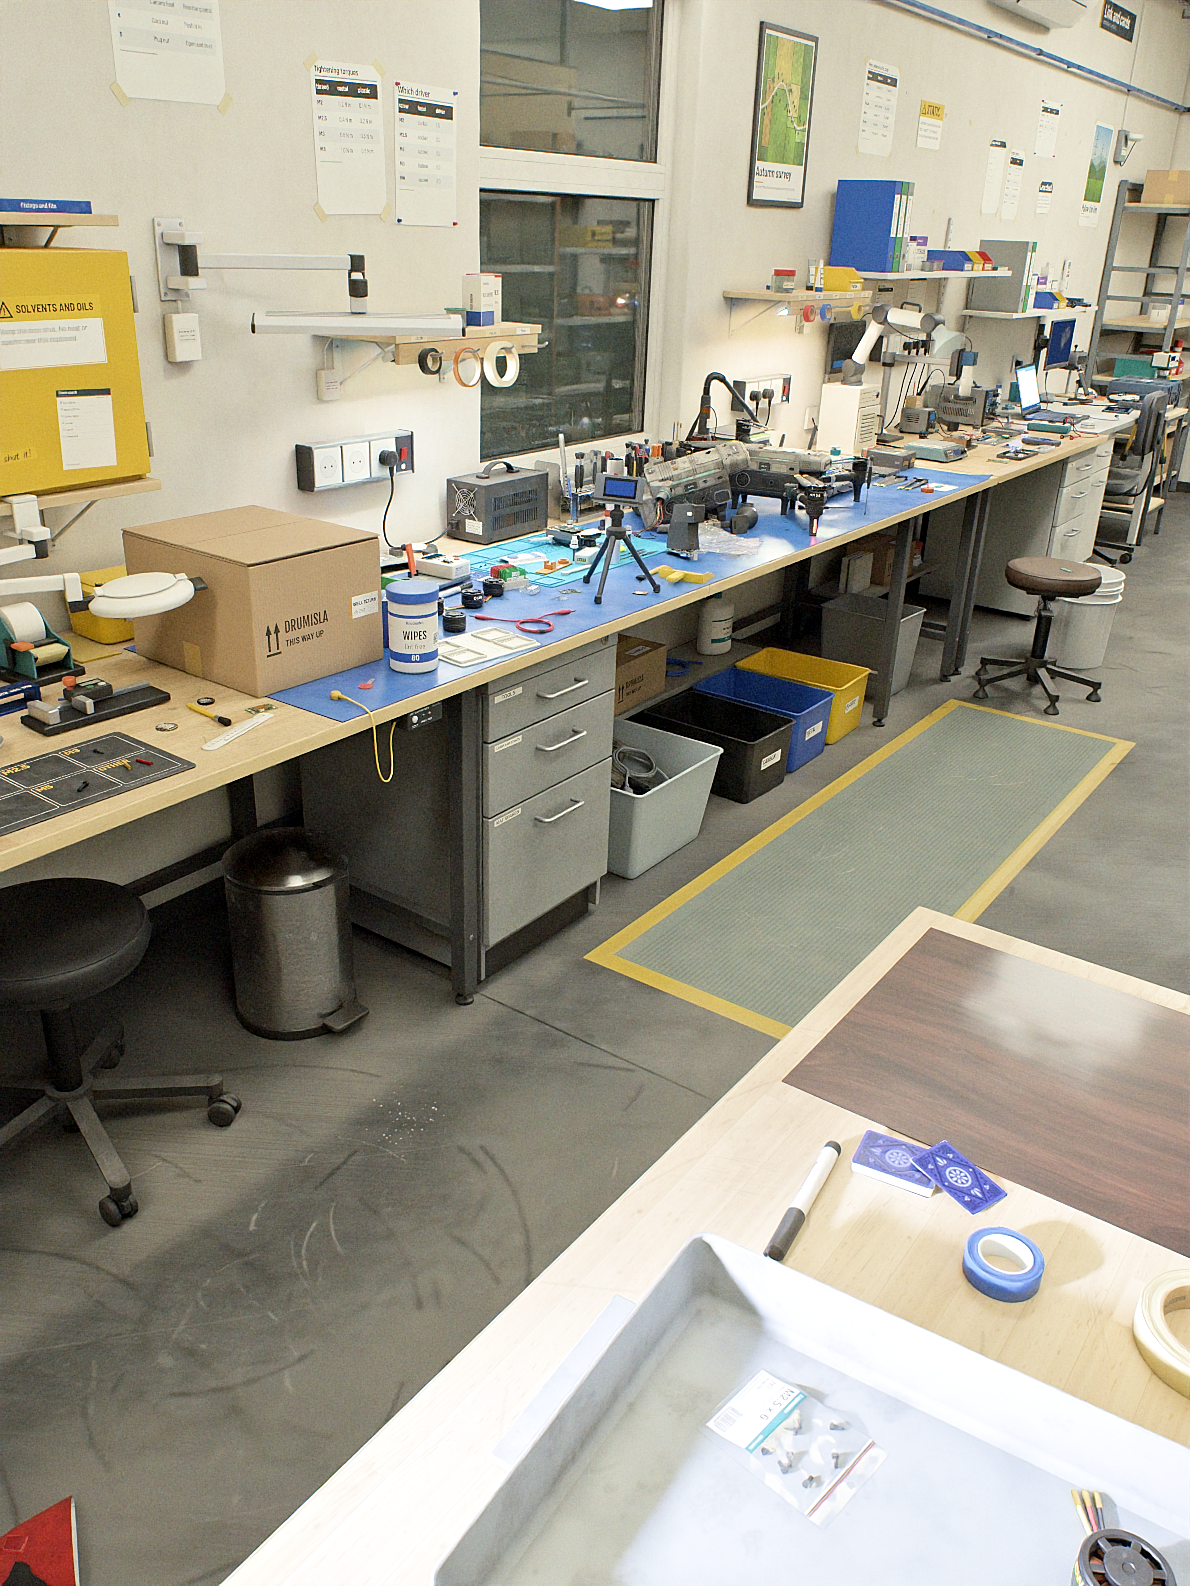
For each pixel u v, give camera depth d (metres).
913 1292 0.877
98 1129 2.126
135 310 2.166
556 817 2.681
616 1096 2.426
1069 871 3.346
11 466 2.062
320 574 2.210
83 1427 1.727
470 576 2.917
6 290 1.976
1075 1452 0.742
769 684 4.103
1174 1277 0.866
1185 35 7.454
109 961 1.987
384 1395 1.793
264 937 2.455
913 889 3.221
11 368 2.017
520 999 2.717
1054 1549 0.703
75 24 2.196
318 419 2.888
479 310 2.913
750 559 3.199
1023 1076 1.105
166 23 2.330
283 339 2.746
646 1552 0.694
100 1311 1.911
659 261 3.918
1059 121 6.157
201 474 2.670
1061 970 1.270
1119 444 8.195
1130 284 7.909
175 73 2.372
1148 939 3.034
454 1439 0.760
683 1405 0.783
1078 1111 1.063
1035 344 6.621
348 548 2.245
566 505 3.494
